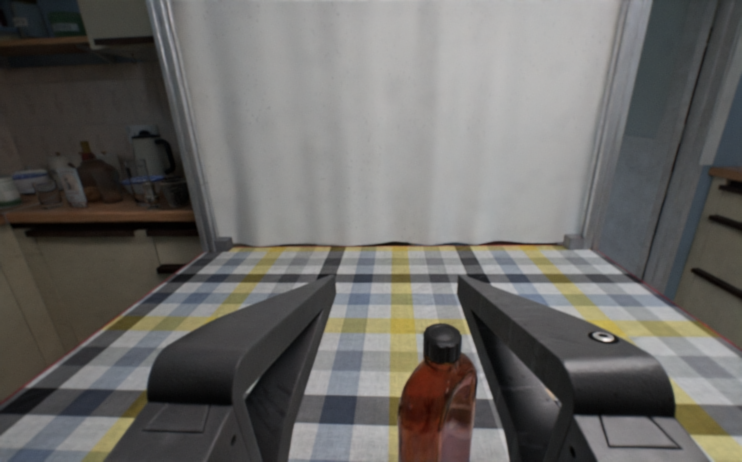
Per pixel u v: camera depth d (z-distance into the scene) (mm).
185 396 69
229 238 992
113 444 412
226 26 825
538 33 804
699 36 1440
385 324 626
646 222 1751
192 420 66
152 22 783
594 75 817
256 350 77
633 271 1850
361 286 765
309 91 871
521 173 922
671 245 1645
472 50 821
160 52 804
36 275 1229
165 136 1610
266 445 94
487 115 860
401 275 809
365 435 413
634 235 1843
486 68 826
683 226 1603
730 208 1435
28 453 405
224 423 65
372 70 837
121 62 1514
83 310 1271
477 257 893
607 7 767
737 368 497
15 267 1177
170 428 64
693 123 1505
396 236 1015
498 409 102
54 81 1555
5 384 1144
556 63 819
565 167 893
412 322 629
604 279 760
